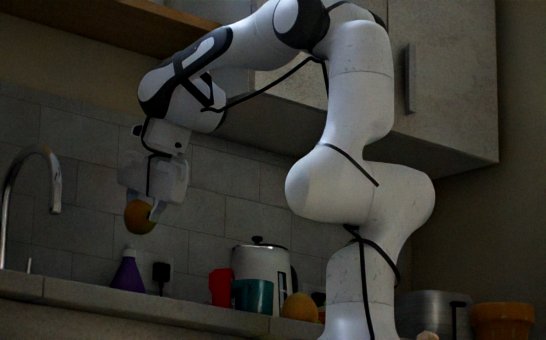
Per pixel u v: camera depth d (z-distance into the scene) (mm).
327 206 2336
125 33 3120
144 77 2773
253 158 3395
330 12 2477
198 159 3284
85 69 3134
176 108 2757
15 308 2260
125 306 2339
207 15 3179
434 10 3434
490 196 3534
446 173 3586
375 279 2313
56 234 2992
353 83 2400
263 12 2627
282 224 3415
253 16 2656
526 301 3382
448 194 3643
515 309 3073
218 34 2668
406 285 3668
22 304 2269
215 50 2659
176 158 2852
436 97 3377
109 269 3064
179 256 3195
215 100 2797
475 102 3469
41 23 3071
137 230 2879
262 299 2707
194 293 3202
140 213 2869
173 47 3198
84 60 3137
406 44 3343
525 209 3440
